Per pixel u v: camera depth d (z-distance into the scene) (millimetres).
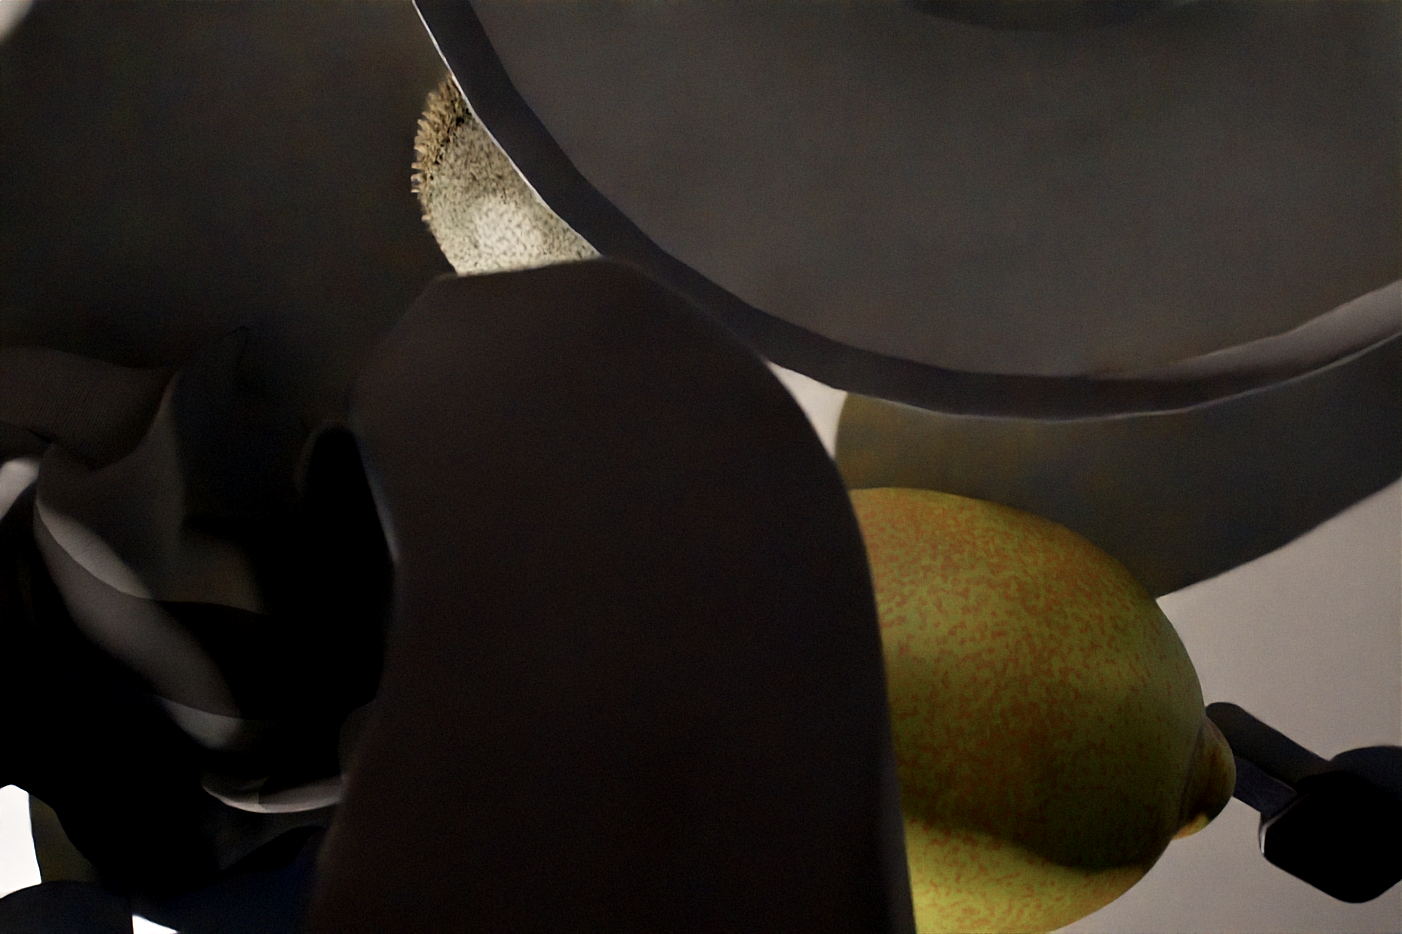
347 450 311
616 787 51
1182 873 338
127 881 353
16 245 308
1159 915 346
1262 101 208
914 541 256
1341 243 177
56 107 290
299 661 329
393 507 70
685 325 89
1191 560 296
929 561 254
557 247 236
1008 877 245
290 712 326
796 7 232
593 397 79
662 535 64
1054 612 250
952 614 247
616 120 188
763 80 215
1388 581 290
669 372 81
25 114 292
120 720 333
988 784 241
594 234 180
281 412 308
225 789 317
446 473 73
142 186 296
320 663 336
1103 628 251
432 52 270
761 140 205
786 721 53
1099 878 251
